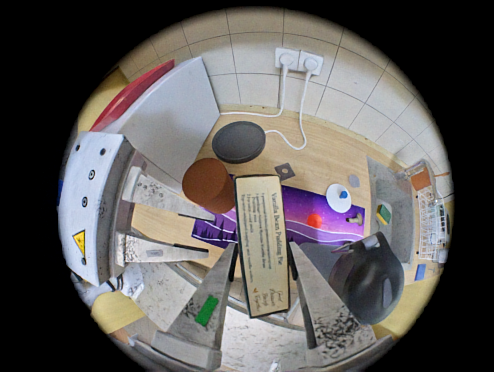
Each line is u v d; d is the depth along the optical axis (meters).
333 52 0.130
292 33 0.114
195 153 0.365
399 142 0.269
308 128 0.404
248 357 0.273
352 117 0.313
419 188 0.288
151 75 0.125
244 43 0.167
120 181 0.066
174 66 0.177
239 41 0.160
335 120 0.363
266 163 0.372
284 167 0.358
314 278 0.063
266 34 0.131
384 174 0.345
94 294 0.111
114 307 0.302
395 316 0.391
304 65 0.186
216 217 0.339
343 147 0.380
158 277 0.373
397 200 0.392
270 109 0.409
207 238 0.326
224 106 0.431
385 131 0.277
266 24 0.098
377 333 0.450
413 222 0.284
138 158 0.081
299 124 0.410
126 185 0.070
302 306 0.054
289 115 0.414
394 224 0.406
